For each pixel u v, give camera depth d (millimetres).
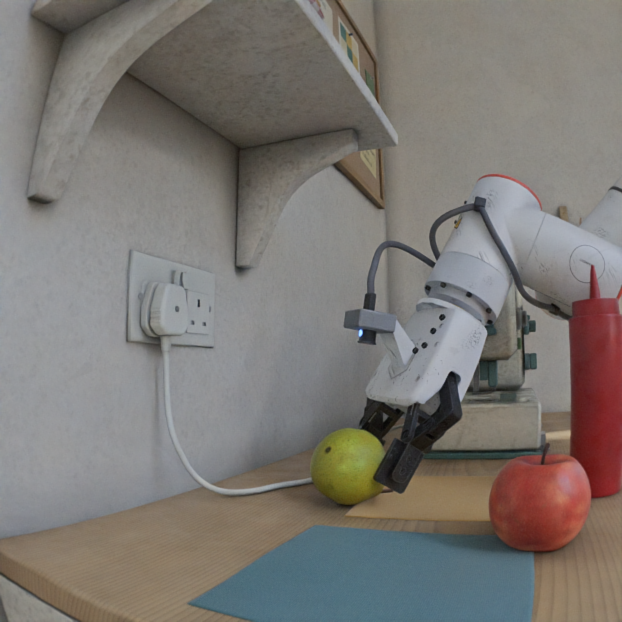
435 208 1359
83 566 258
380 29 1471
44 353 369
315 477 439
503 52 1322
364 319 449
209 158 609
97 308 430
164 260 517
